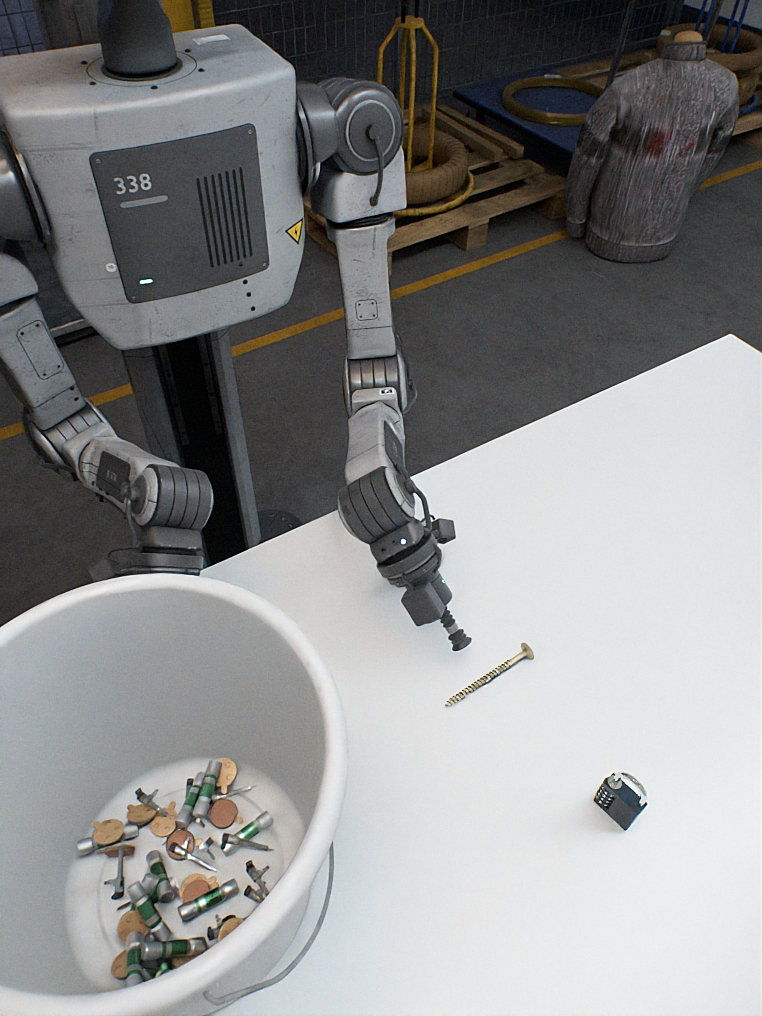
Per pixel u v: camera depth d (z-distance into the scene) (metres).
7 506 1.983
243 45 0.804
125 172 0.733
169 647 0.634
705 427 1.128
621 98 2.470
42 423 0.928
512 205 2.877
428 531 0.788
